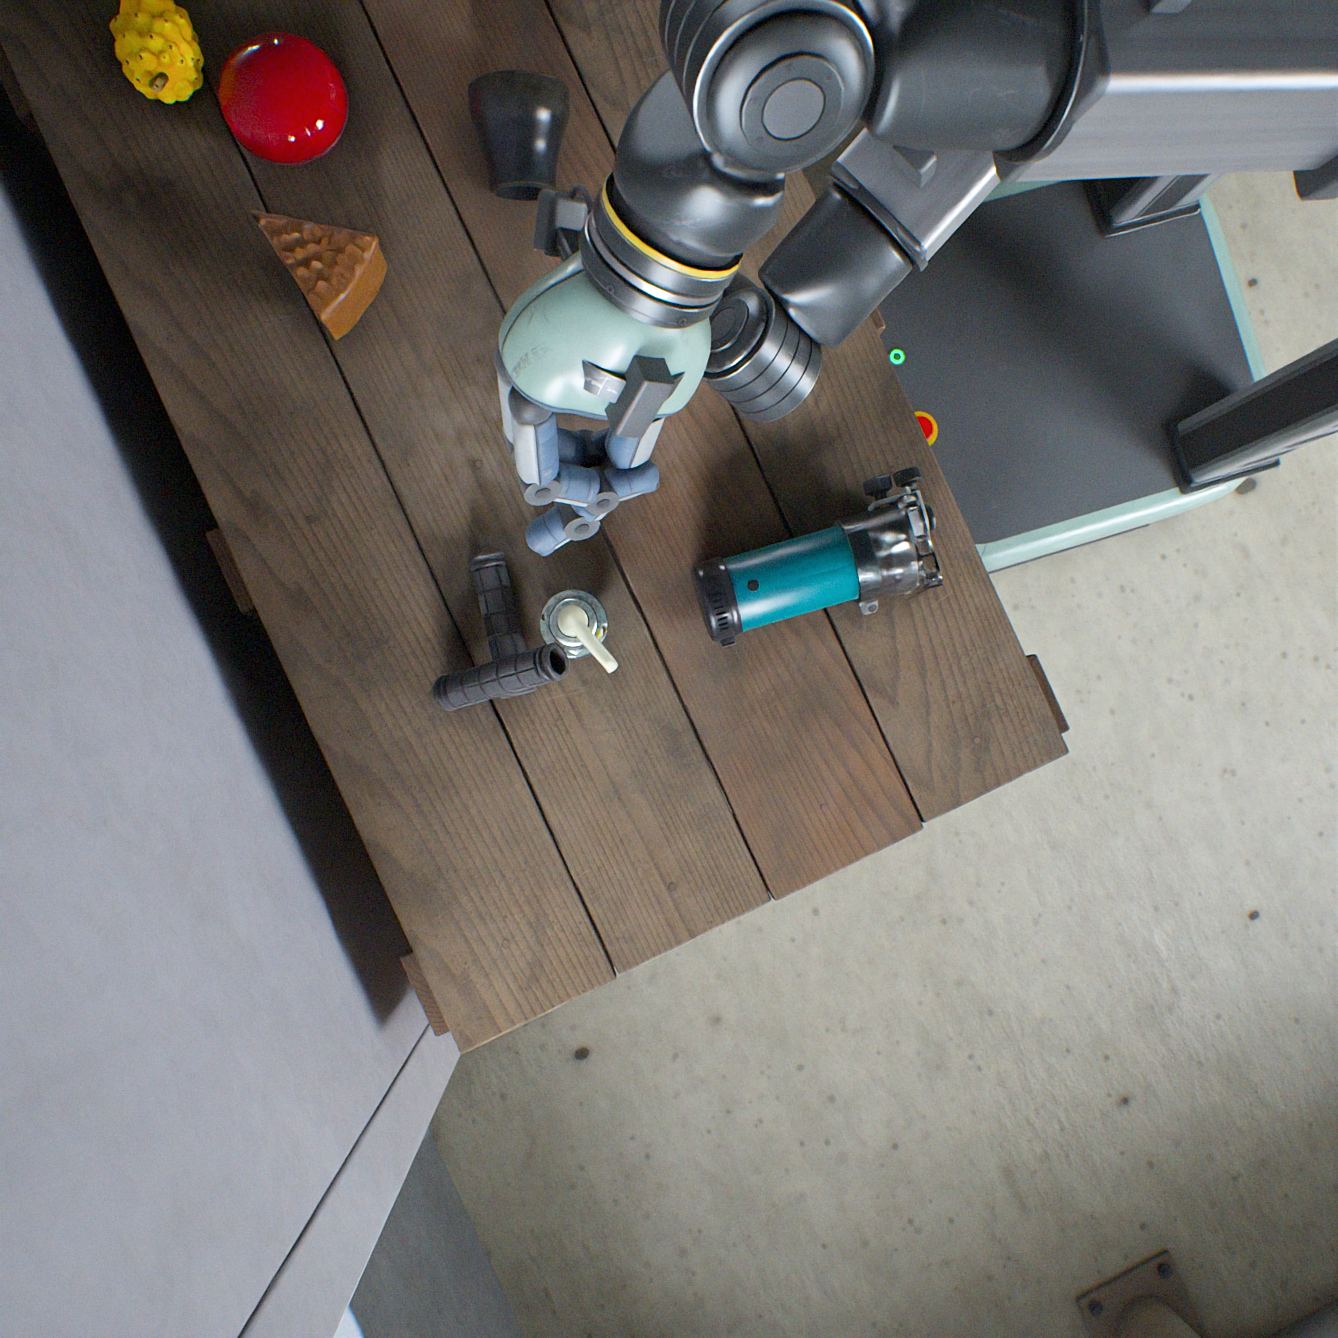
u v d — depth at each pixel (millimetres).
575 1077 1665
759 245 1053
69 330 1052
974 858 1721
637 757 1028
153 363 1007
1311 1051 1752
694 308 437
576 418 1035
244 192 1018
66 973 569
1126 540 1756
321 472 1015
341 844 1183
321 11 1029
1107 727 1744
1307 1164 1745
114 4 1015
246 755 1007
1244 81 388
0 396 819
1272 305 1788
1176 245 1503
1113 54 374
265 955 840
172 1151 591
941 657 1053
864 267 638
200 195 1015
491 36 1040
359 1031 971
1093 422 1486
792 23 348
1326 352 1167
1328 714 1772
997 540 1470
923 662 1052
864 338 1058
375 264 985
